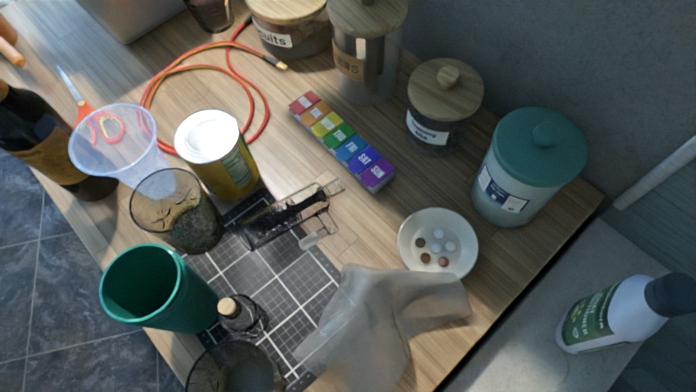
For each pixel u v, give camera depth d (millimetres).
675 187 461
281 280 514
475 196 534
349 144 569
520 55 514
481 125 608
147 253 411
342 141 571
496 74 565
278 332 488
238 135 490
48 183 582
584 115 501
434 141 546
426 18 596
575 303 509
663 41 382
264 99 629
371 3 509
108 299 383
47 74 667
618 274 551
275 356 477
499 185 465
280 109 628
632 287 389
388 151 593
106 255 535
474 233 514
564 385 496
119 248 539
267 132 611
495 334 522
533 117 454
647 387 789
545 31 466
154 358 1334
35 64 676
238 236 540
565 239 531
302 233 540
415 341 482
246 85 649
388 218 549
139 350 1345
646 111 439
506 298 501
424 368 470
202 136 488
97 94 648
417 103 503
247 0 606
